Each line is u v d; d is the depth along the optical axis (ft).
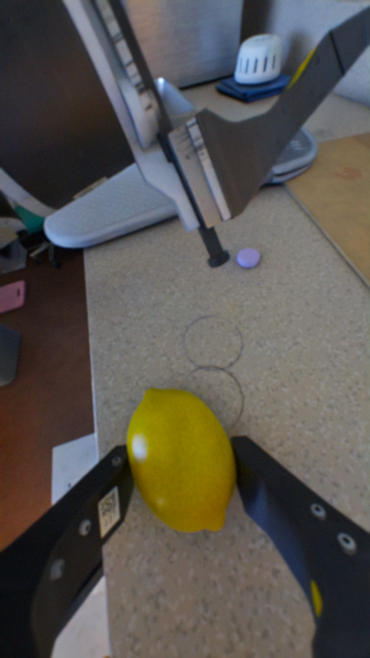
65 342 4.076
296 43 1.475
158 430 0.313
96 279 0.737
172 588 0.351
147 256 0.768
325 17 1.254
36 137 0.223
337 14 1.192
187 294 0.659
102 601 1.287
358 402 0.458
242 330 0.576
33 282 5.034
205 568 0.359
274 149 0.287
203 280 0.681
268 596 0.336
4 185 0.244
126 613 0.343
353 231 0.695
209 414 0.360
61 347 4.029
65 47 0.192
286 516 0.243
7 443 3.262
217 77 1.707
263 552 0.361
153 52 1.502
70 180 0.274
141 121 0.229
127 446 0.349
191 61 1.591
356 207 0.752
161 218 0.820
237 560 0.359
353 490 0.387
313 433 0.438
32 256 5.141
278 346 0.541
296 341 0.543
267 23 1.652
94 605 1.282
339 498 0.384
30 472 3.027
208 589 0.346
